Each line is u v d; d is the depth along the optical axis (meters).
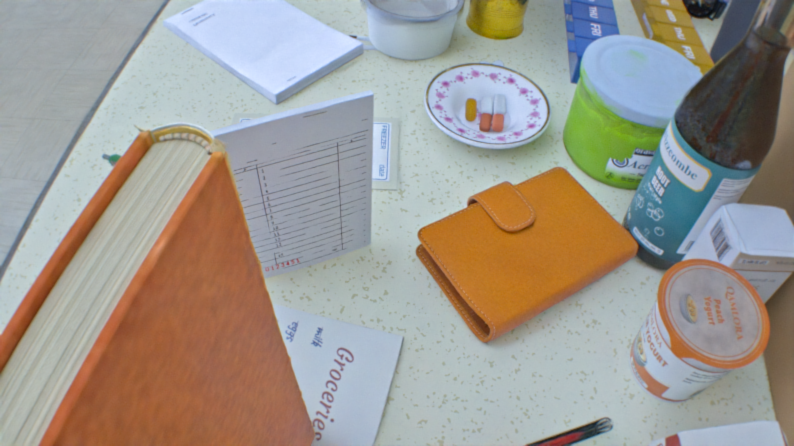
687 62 0.414
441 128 0.434
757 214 0.322
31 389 0.098
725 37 0.516
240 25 0.529
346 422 0.315
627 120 0.385
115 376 0.106
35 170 1.422
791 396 0.310
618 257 0.372
